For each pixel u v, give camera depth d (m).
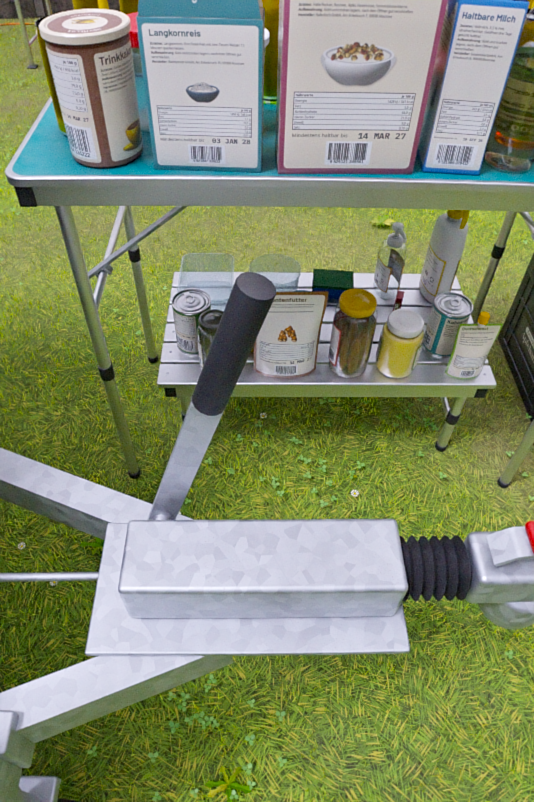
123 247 0.962
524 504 1.234
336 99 0.629
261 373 1.122
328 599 0.562
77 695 0.553
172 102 0.634
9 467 0.725
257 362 1.107
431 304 1.276
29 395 1.408
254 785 0.887
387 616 0.604
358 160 0.684
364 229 1.917
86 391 1.420
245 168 0.690
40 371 1.461
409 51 0.594
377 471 1.283
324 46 0.587
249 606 0.572
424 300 1.284
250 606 0.572
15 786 0.548
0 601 1.070
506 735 0.938
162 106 0.638
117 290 1.680
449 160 0.692
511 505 1.232
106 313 1.612
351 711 0.961
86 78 0.612
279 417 1.367
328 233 1.896
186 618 0.598
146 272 1.738
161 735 0.930
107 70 0.613
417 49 0.592
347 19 0.569
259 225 1.919
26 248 1.811
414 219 1.967
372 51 0.592
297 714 0.957
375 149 0.675
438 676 1.000
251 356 1.156
